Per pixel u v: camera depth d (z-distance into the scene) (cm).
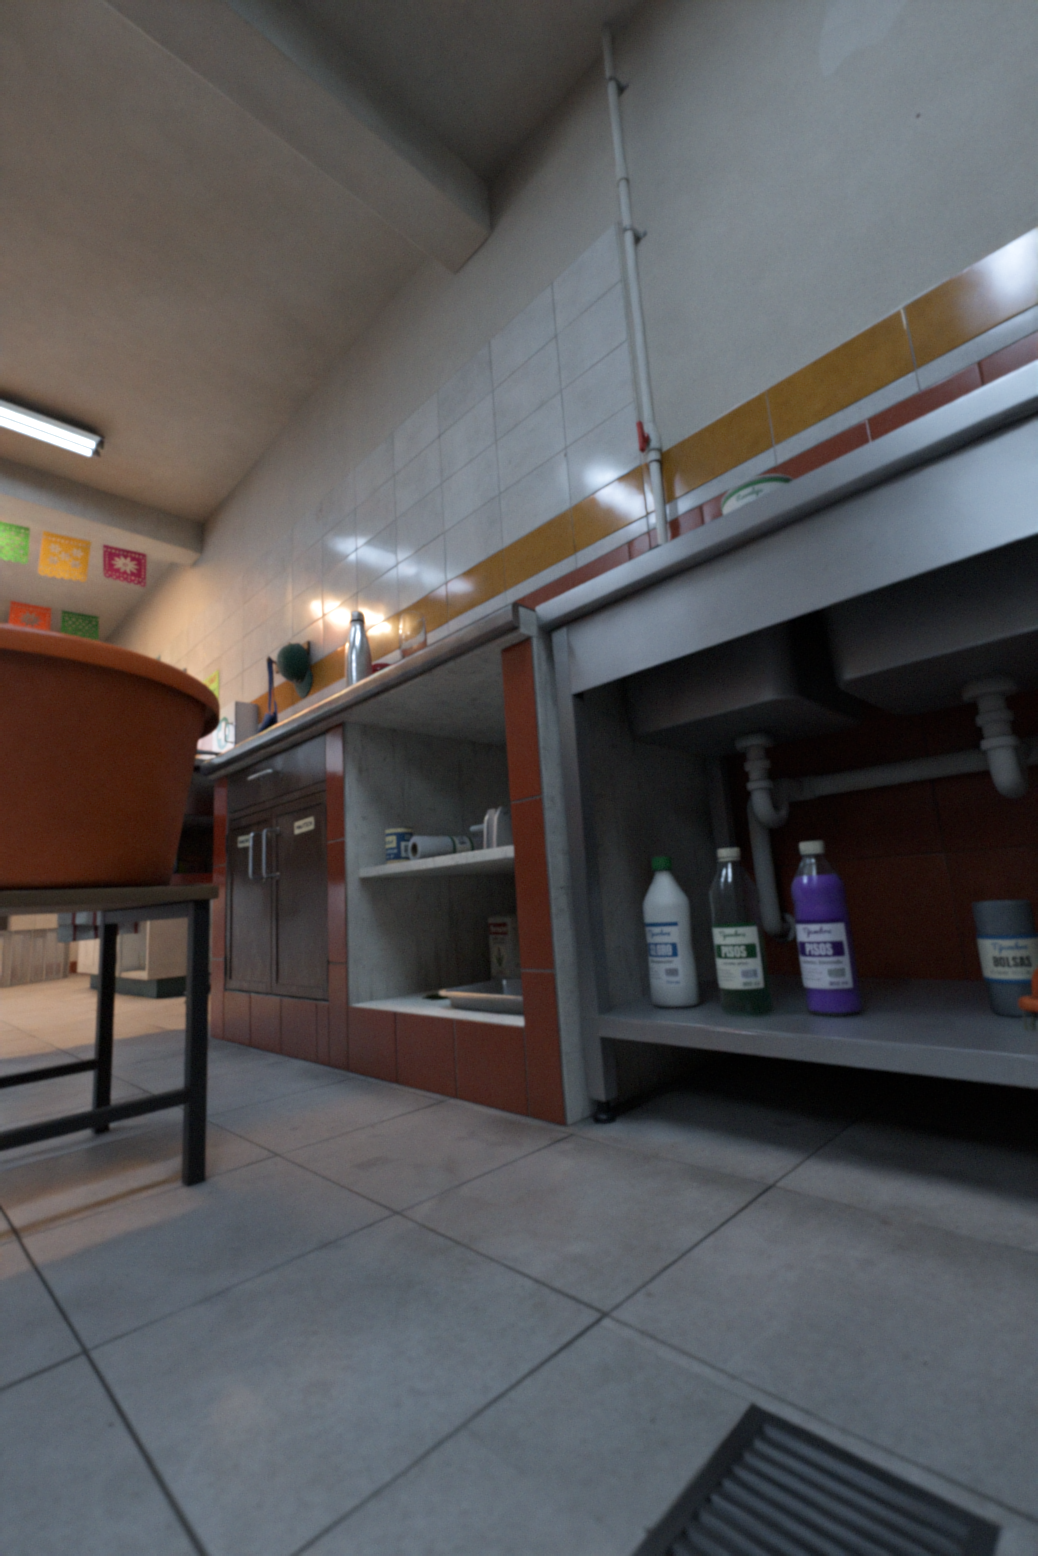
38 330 296.1
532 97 222.4
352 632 177.2
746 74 172.7
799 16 163.2
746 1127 102.4
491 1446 45.5
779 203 163.0
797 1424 45.7
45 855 86.8
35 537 451.0
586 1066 111.2
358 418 306.3
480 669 139.1
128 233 257.3
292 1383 52.9
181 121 222.4
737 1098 116.7
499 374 234.2
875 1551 36.8
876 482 85.1
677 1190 82.5
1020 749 106.2
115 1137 118.2
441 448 255.9
